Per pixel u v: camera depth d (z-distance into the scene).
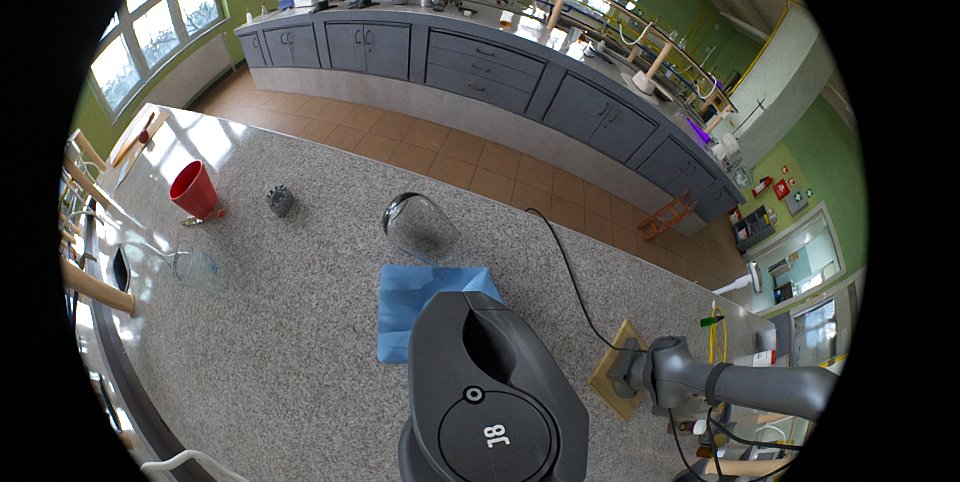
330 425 0.211
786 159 1.078
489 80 1.344
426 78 1.462
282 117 1.581
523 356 0.087
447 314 0.115
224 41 1.427
